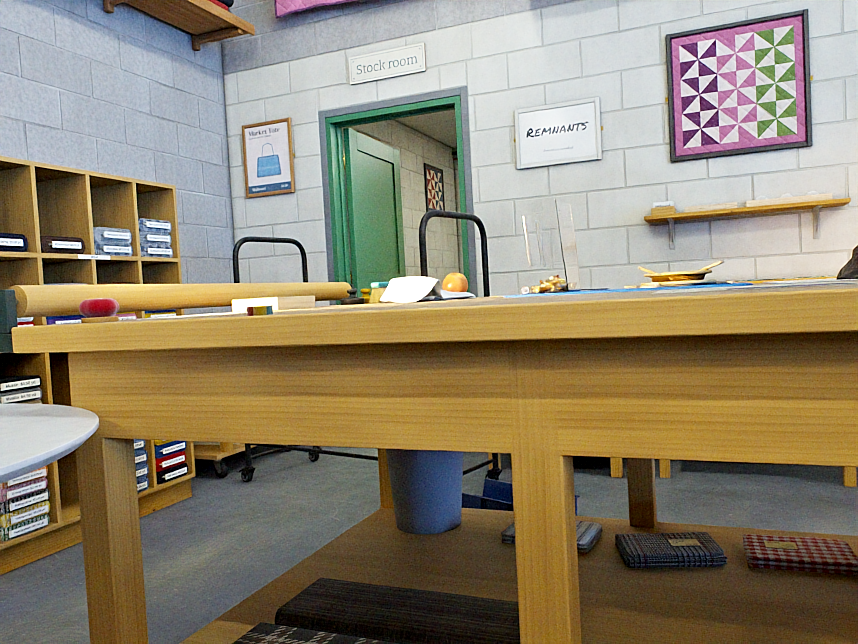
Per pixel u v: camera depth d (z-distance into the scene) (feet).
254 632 4.531
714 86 11.488
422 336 2.981
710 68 11.495
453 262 27.964
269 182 14.884
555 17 12.437
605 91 12.189
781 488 9.918
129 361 3.870
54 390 9.851
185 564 8.232
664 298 2.602
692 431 2.769
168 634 6.488
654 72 11.863
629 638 4.517
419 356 3.200
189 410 3.729
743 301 2.497
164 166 13.516
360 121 14.295
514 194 12.911
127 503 4.128
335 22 14.105
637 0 11.898
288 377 3.478
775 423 2.654
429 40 13.366
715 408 2.732
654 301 2.612
